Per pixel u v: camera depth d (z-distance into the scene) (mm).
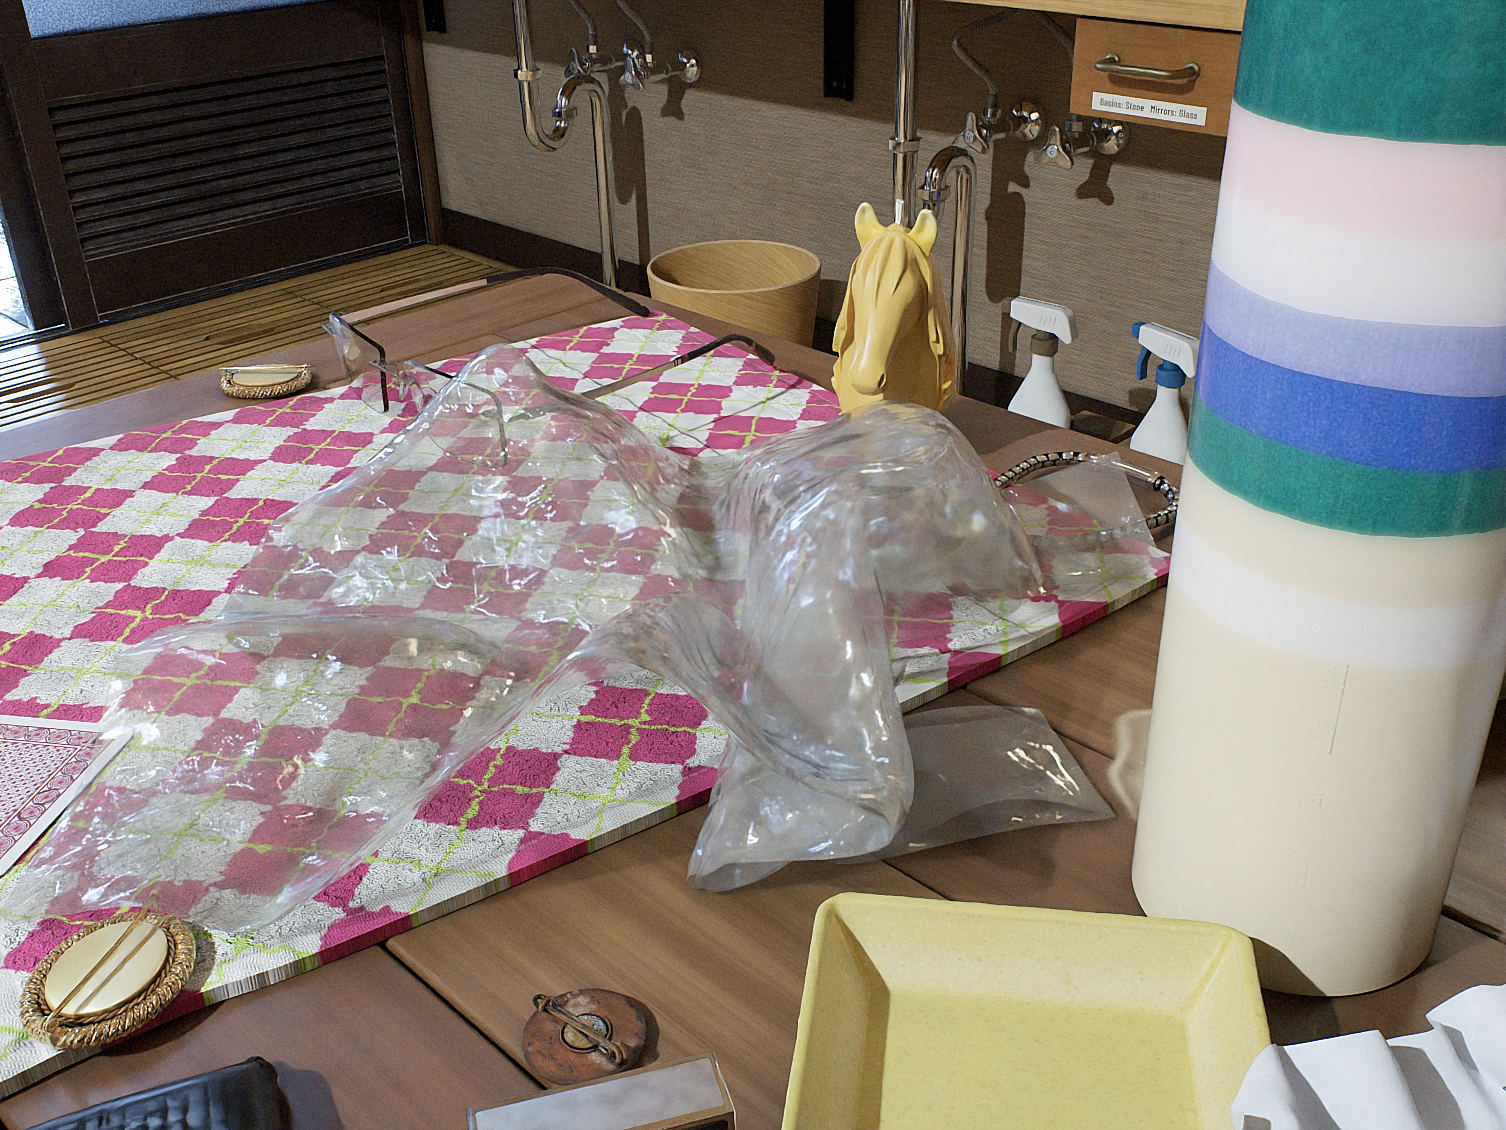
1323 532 255
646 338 651
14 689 408
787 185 2579
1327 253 236
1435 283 230
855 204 2483
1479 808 355
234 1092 270
